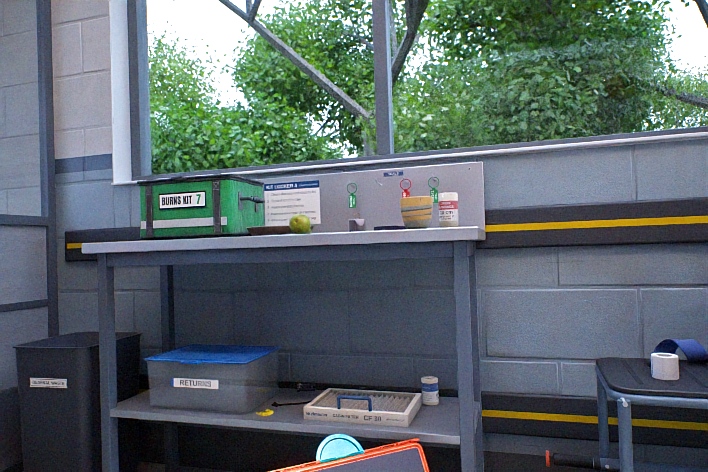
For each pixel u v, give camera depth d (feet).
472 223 5.226
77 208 6.924
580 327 5.050
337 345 5.804
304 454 5.917
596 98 20.199
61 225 7.004
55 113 7.050
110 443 5.171
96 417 5.618
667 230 4.759
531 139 20.605
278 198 5.867
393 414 4.426
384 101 5.995
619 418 3.534
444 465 5.436
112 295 5.269
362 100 32.257
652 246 4.866
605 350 4.982
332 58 37.788
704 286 4.745
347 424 4.513
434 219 5.341
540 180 5.171
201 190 5.027
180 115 24.131
